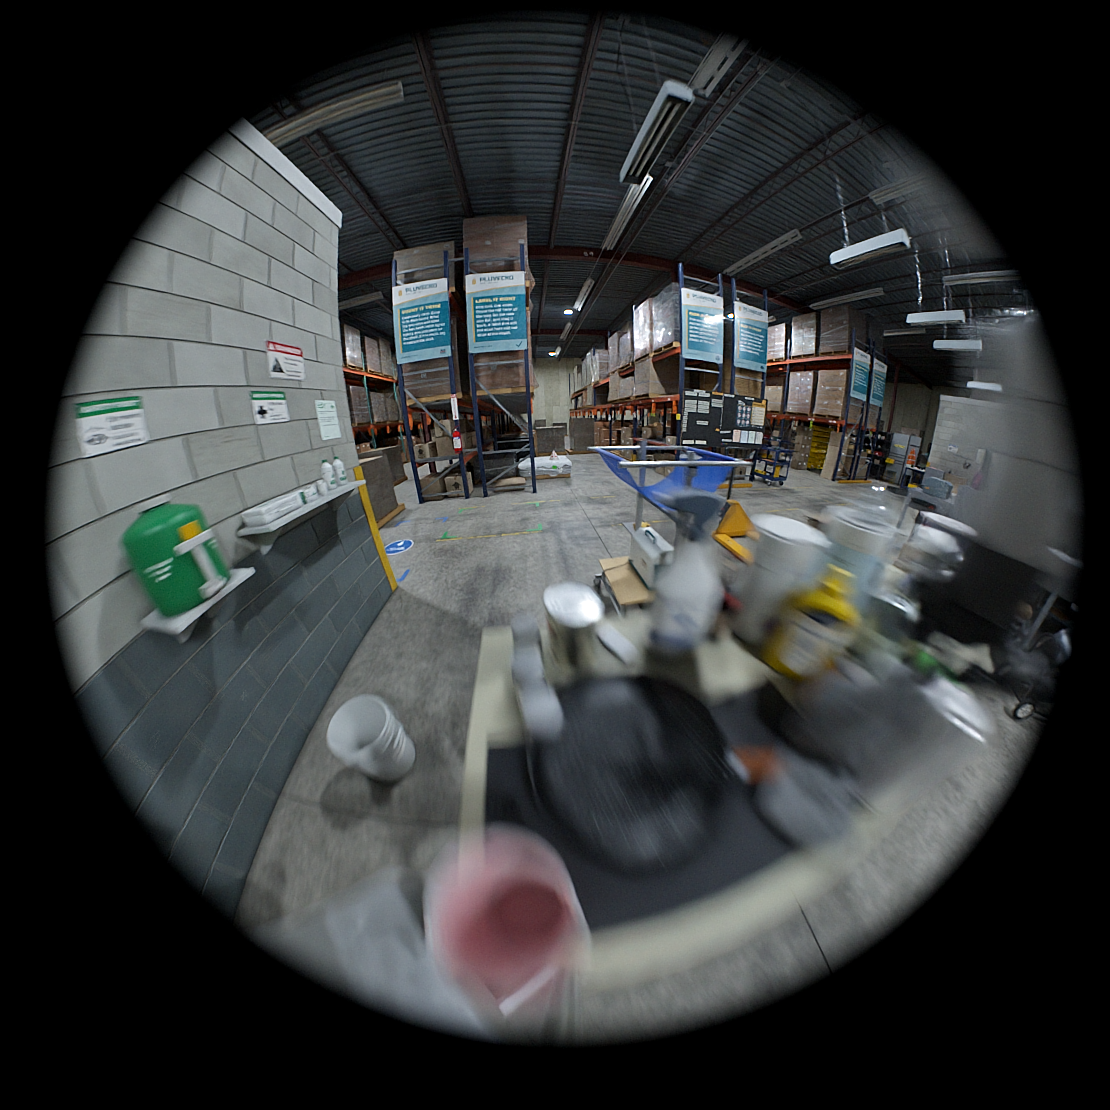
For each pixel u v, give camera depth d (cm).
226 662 60.4
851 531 29.0
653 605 36.9
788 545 30.8
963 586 6.3
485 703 32.4
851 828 10.5
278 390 96.8
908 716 10.9
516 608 206.6
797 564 30.9
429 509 452.6
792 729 19.1
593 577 244.2
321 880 35.1
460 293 403.2
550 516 395.0
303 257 85.4
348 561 164.0
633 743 25.6
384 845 56.8
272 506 85.9
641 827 17.0
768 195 215.3
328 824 56.8
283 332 90.8
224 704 53.1
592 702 30.6
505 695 33.8
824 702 17.3
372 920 9.4
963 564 6.3
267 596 90.9
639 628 45.4
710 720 25.2
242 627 73.0
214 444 63.2
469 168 234.8
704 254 486.4
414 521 398.7
